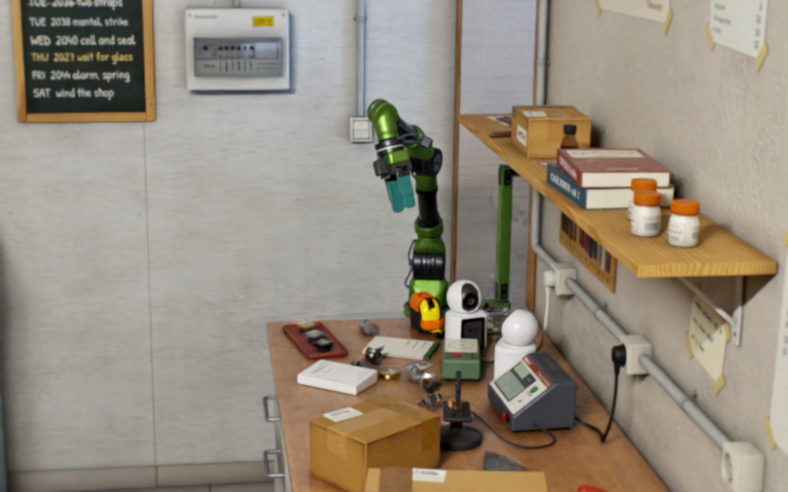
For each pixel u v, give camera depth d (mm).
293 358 2951
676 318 2289
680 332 2271
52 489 4327
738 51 1998
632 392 2535
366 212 4256
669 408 2334
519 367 2677
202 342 4285
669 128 2301
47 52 3998
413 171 3444
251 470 4404
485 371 2883
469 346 2886
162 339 4265
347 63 4135
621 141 2566
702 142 2151
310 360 2940
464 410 2482
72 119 4047
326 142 4185
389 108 3149
